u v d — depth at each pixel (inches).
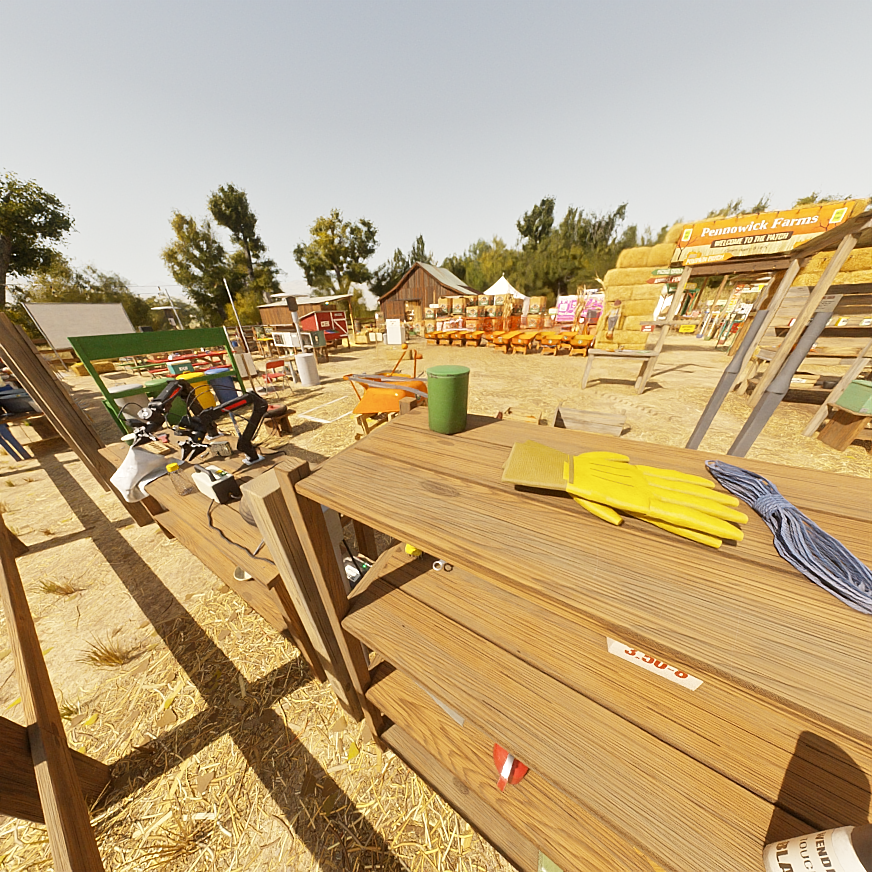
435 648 20.57
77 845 25.74
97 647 55.36
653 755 15.32
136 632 57.75
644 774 14.72
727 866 12.25
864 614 8.04
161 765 40.33
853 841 9.68
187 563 73.63
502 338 370.24
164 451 62.98
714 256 180.80
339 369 322.06
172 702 46.94
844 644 7.37
